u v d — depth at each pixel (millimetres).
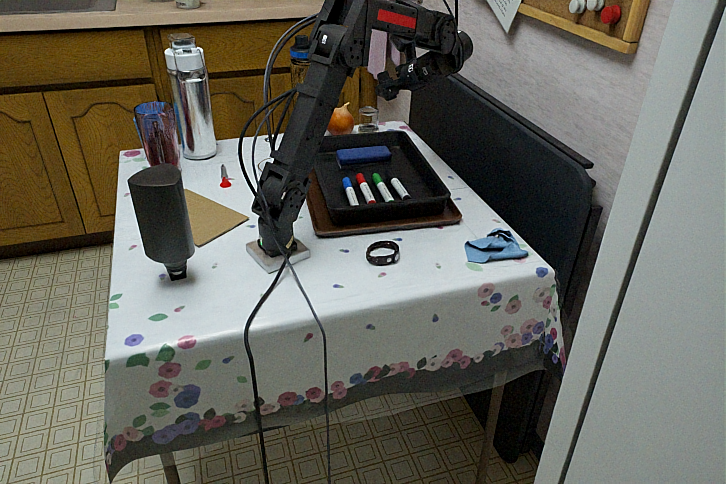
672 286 563
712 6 475
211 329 878
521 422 1411
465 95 1454
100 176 2159
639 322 615
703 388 549
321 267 1015
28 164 2061
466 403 1704
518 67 1348
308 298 933
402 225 1108
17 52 1863
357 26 911
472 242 1066
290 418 999
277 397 964
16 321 1995
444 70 1146
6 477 1498
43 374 1791
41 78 1922
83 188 2156
